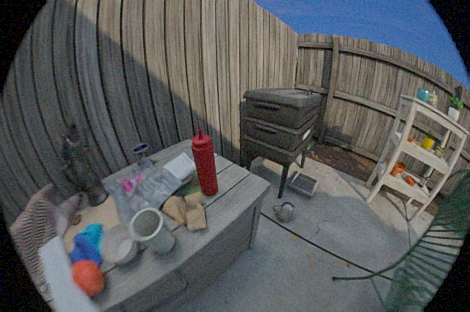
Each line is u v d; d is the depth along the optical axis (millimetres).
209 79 793
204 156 319
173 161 428
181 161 430
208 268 389
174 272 214
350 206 889
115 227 225
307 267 568
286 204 878
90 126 394
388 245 488
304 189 1064
